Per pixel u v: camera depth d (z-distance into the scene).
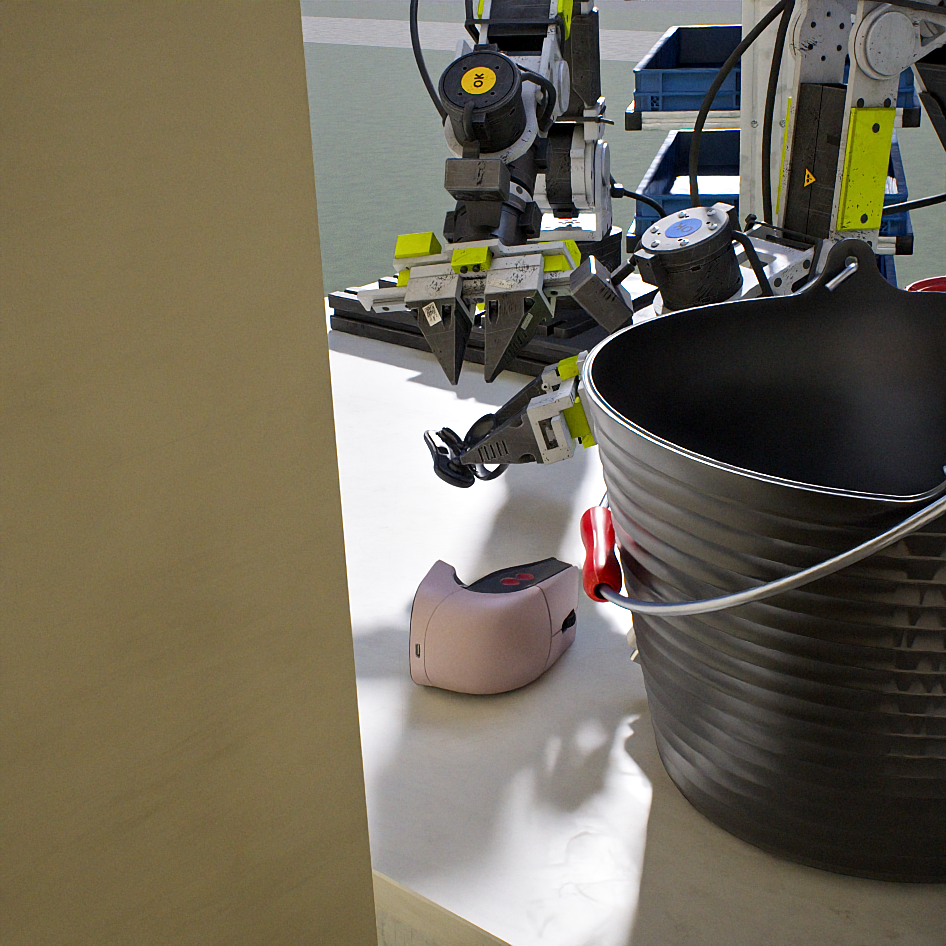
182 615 0.568
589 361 0.826
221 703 0.591
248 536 0.583
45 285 0.496
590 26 1.446
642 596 0.791
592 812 0.838
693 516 0.714
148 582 0.553
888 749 0.716
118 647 0.549
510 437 1.068
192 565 0.566
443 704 0.952
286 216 0.563
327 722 0.637
